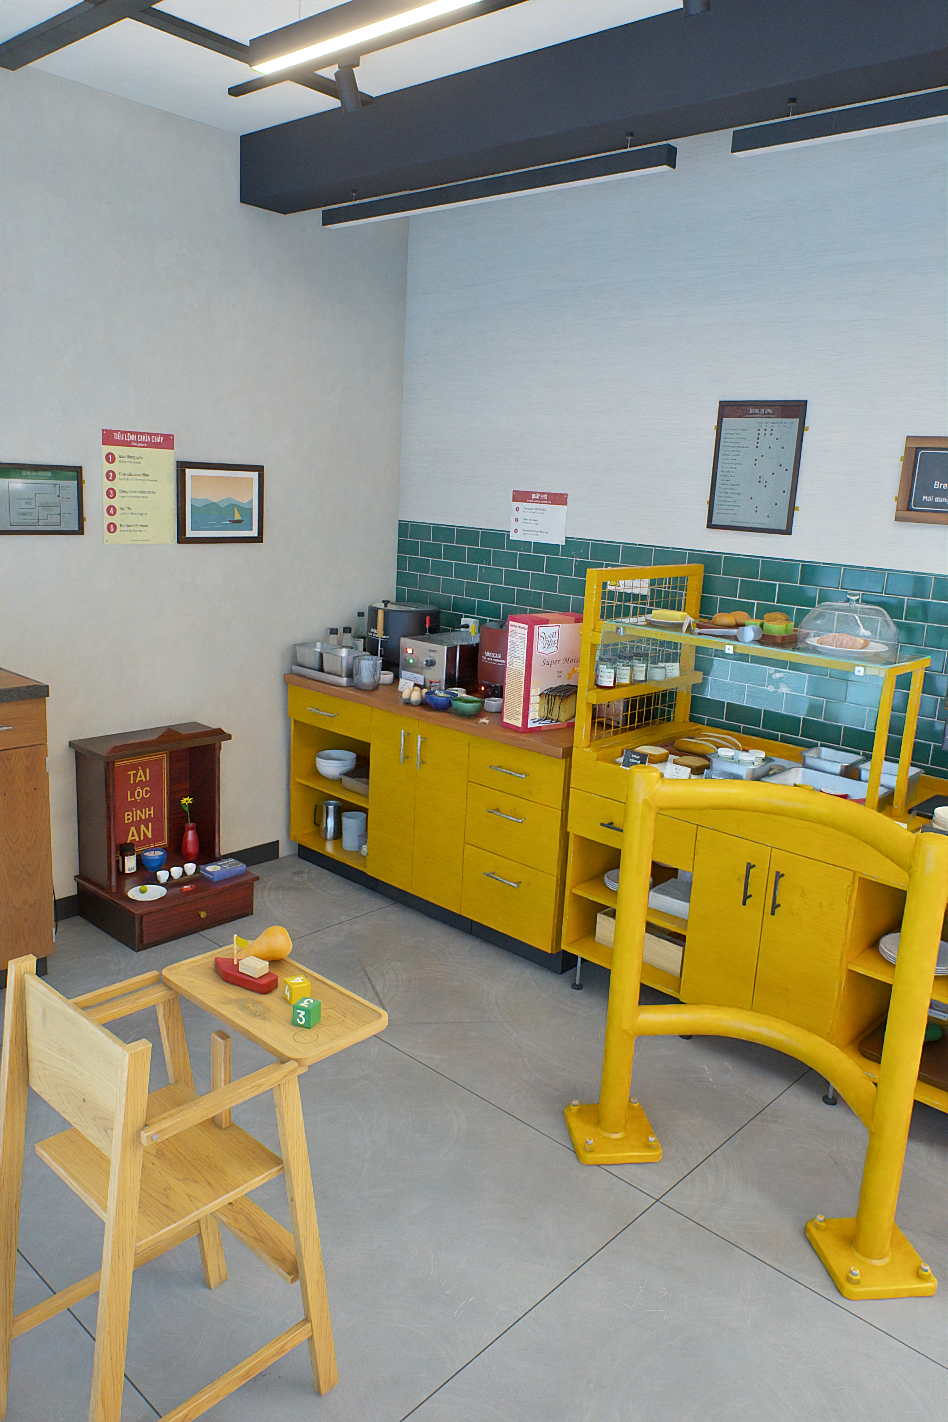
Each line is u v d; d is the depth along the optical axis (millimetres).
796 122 2640
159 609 4123
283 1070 1762
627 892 2693
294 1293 2294
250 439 4285
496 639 4102
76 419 3734
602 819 3486
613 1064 2806
